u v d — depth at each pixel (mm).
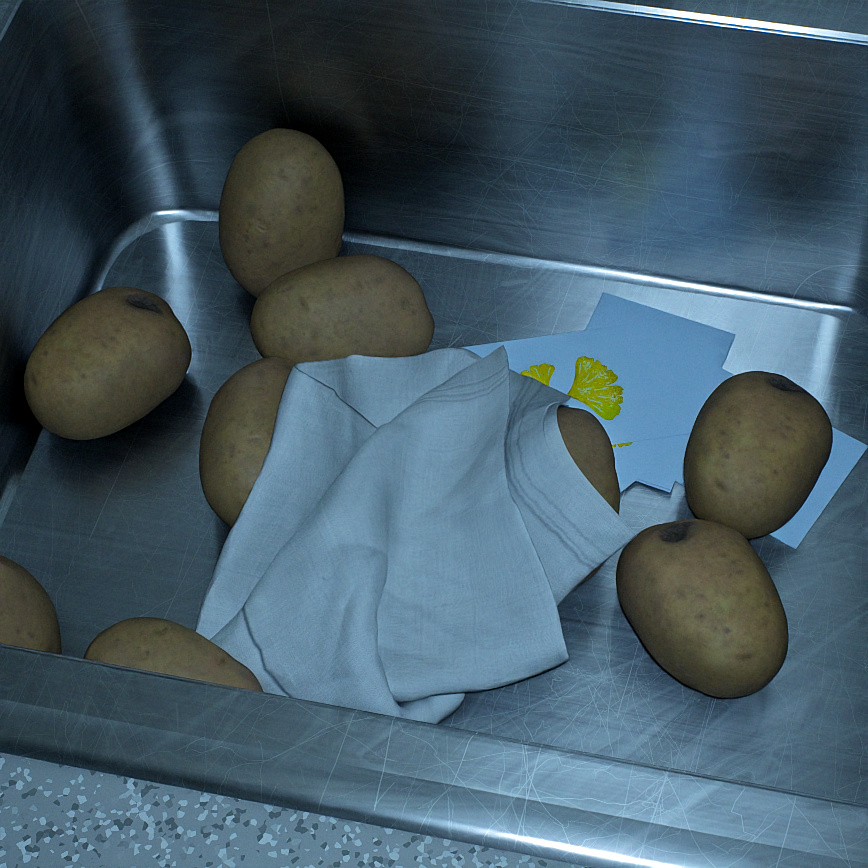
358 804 549
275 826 549
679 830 544
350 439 797
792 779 737
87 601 792
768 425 775
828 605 787
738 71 787
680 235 875
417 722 569
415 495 801
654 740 748
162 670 705
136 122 883
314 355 821
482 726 753
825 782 736
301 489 766
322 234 862
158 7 829
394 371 835
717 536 746
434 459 810
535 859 541
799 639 777
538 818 545
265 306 823
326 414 767
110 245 917
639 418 845
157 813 552
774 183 835
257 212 842
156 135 892
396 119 853
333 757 560
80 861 542
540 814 546
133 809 552
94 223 898
